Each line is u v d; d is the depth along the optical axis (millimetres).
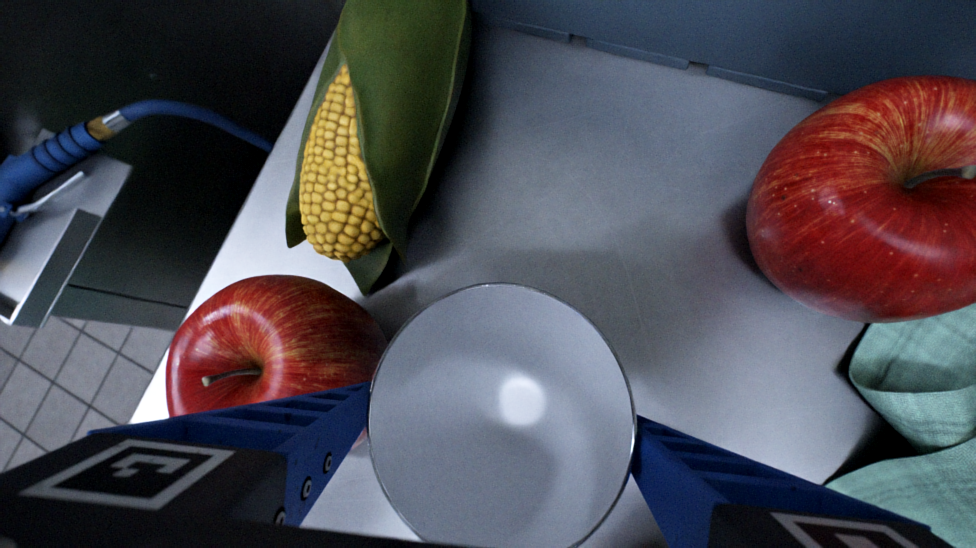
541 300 131
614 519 180
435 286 216
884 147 132
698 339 188
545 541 118
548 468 157
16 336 1410
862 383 169
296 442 83
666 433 120
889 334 173
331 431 99
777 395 178
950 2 142
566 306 123
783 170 144
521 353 172
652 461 103
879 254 127
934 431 146
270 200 246
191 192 797
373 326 187
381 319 218
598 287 201
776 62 190
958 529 149
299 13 866
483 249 216
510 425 175
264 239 241
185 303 868
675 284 195
